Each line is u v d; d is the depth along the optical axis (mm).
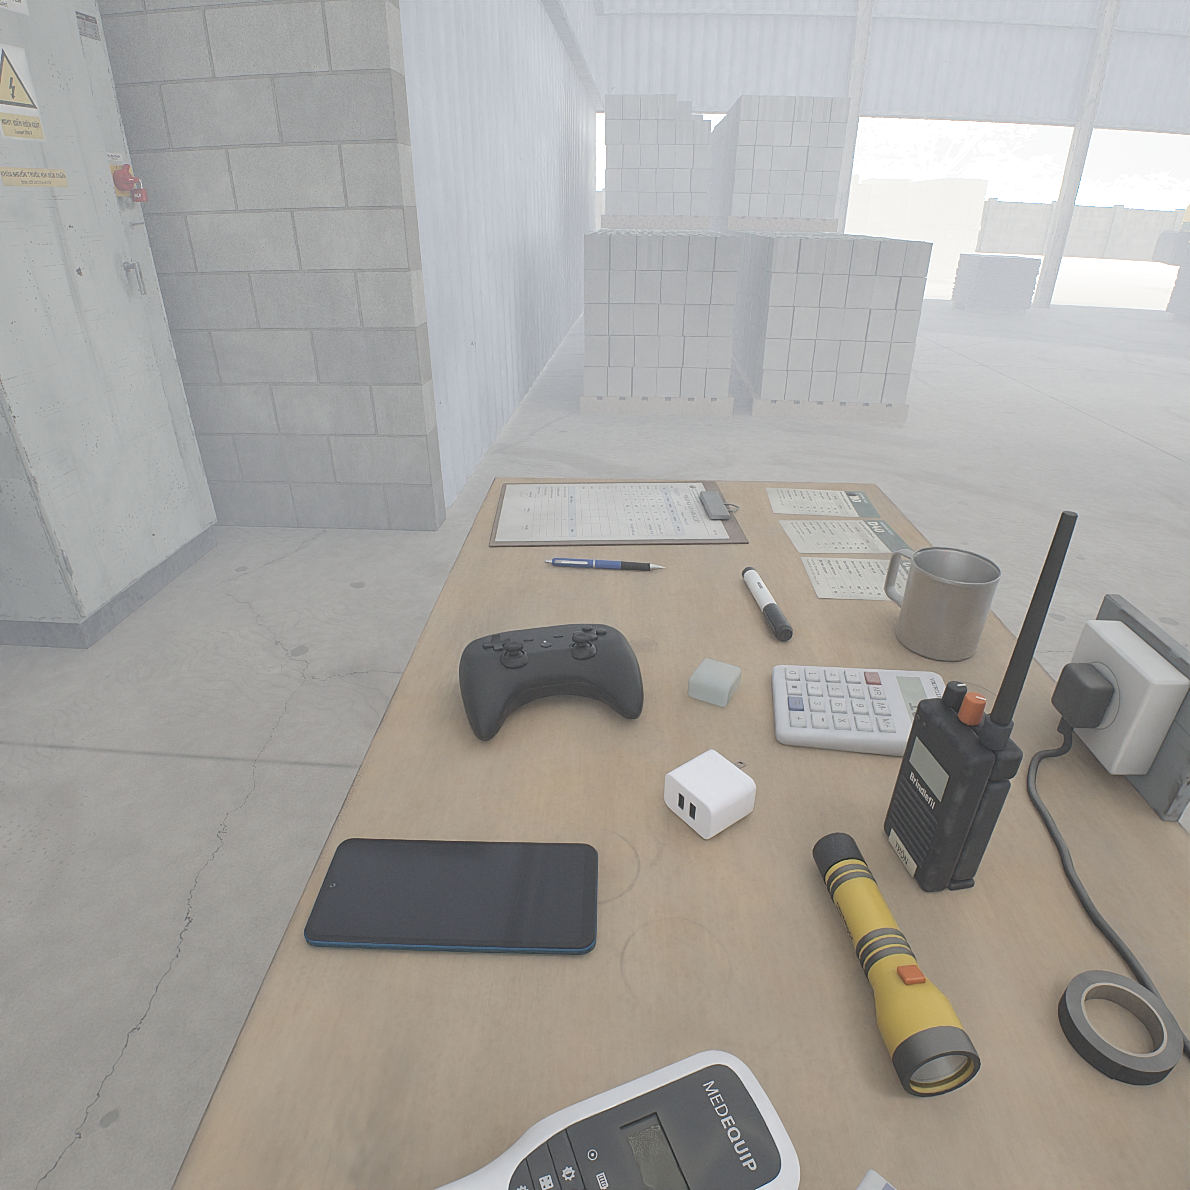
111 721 1825
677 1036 357
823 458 3836
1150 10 9290
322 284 2493
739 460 3790
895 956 362
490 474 3568
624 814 493
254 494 2904
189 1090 1038
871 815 492
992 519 3090
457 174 3015
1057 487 3475
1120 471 3722
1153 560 2732
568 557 858
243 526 2979
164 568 2487
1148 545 2860
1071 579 2579
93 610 2095
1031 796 500
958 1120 318
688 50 9997
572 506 995
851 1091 332
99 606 2120
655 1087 282
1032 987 376
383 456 2792
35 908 1315
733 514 976
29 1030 1106
